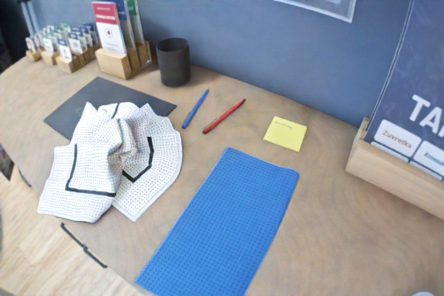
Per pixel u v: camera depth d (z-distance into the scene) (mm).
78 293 1082
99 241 387
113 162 472
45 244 1250
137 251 379
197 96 626
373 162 416
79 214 413
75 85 689
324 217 410
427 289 291
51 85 703
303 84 572
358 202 424
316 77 540
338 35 447
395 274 324
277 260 367
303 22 472
